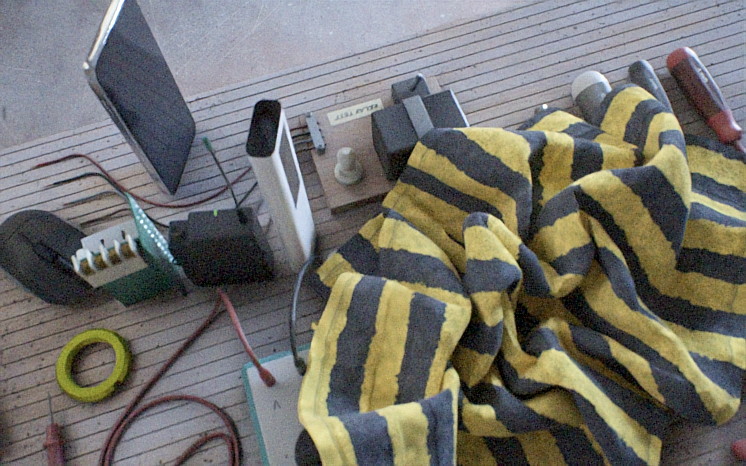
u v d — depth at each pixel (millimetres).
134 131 469
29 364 500
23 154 584
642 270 481
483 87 591
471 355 437
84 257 441
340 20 1820
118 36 430
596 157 490
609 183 446
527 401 437
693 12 617
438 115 510
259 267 486
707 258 491
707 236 482
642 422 442
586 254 447
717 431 455
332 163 550
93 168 574
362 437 365
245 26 1828
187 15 1856
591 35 611
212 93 603
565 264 464
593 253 450
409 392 424
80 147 584
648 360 445
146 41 469
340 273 498
